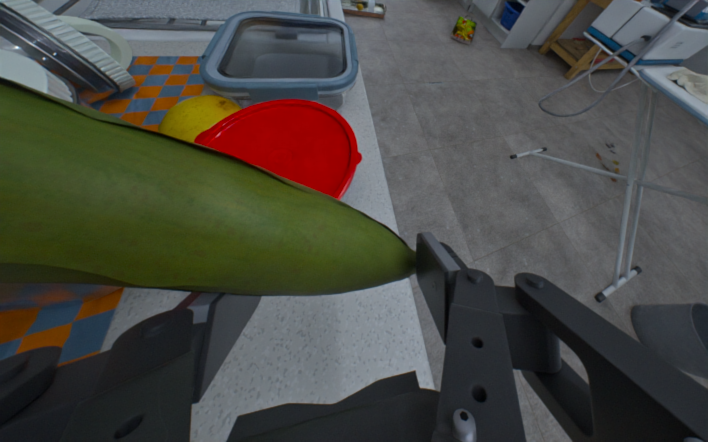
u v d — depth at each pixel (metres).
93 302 0.159
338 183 0.178
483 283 0.067
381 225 0.101
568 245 1.177
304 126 0.205
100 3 0.334
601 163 1.668
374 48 1.949
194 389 0.054
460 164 1.355
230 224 0.054
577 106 2.122
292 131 0.199
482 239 1.091
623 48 0.795
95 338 0.149
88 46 0.206
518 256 1.079
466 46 2.387
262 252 0.057
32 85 0.104
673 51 0.829
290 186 0.073
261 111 0.205
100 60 0.214
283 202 0.065
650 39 0.784
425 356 0.182
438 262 0.080
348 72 0.283
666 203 1.554
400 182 1.185
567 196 1.388
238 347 0.162
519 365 0.060
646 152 0.991
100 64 0.215
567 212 1.311
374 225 0.092
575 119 1.969
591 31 0.955
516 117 1.787
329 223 0.073
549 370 0.059
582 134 1.849
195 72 0.309
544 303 0.059
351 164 0.187
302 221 0.067
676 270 1.232
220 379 0.151
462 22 2.679
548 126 1.810
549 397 0.055
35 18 0.187
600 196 1.453
